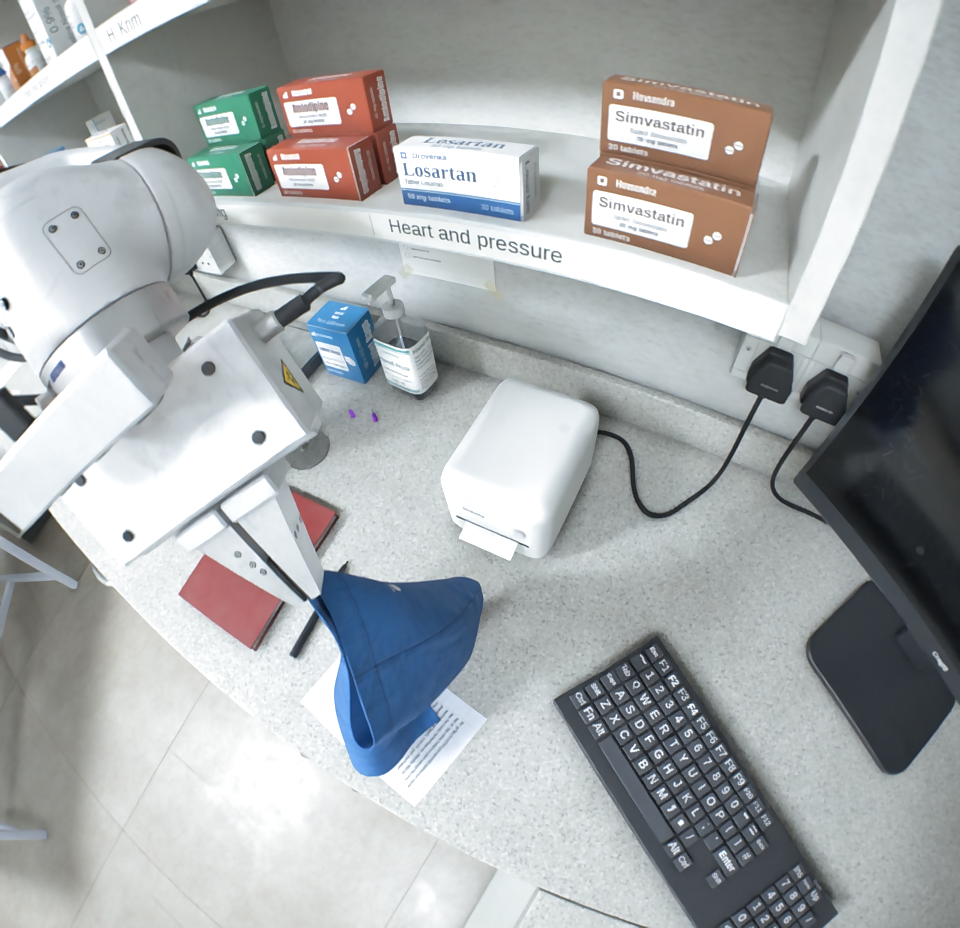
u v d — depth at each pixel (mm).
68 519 650
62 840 978
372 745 281
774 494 568
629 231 253
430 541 592
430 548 587
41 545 1665
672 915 334
